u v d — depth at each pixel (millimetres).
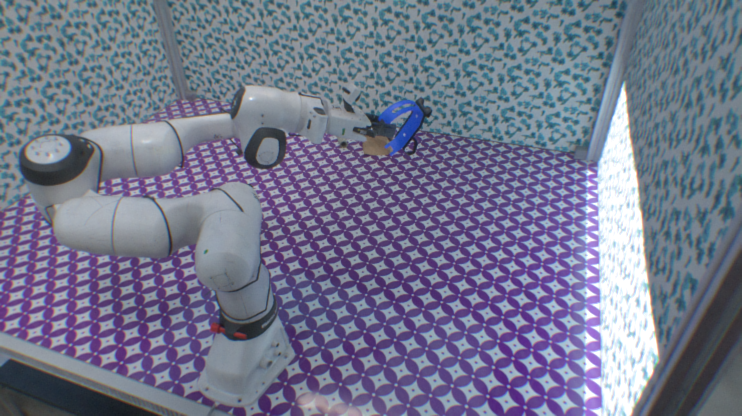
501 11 1617
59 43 1670
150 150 982
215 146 1907
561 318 1184
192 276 1329
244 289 938
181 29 2094
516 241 1415
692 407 567
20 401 1831
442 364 1087
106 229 854
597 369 1068
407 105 1926
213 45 2083
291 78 2041
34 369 1662
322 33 1881
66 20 1678
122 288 1298
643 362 786
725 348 507
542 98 1730
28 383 1619
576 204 1552
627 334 912
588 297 1236
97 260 1389
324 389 1043
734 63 652
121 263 1377
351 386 1048
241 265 842
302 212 1550
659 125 980
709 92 727
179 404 1026
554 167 1730
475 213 1526
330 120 1073
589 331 1151
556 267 1325
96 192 960
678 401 577
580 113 1713
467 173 1711
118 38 1893
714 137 671
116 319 1213
